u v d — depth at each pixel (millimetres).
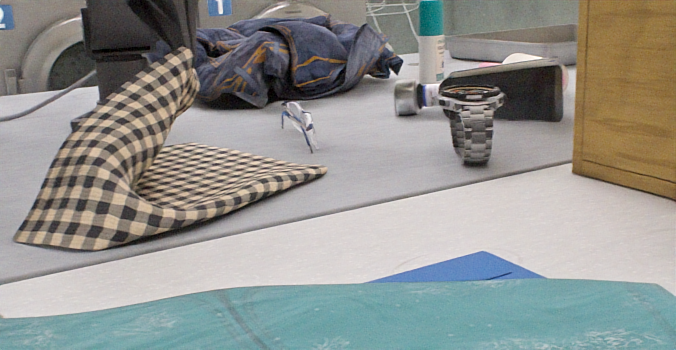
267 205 536
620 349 279
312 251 443
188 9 614
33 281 415
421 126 787
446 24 4751
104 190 466
